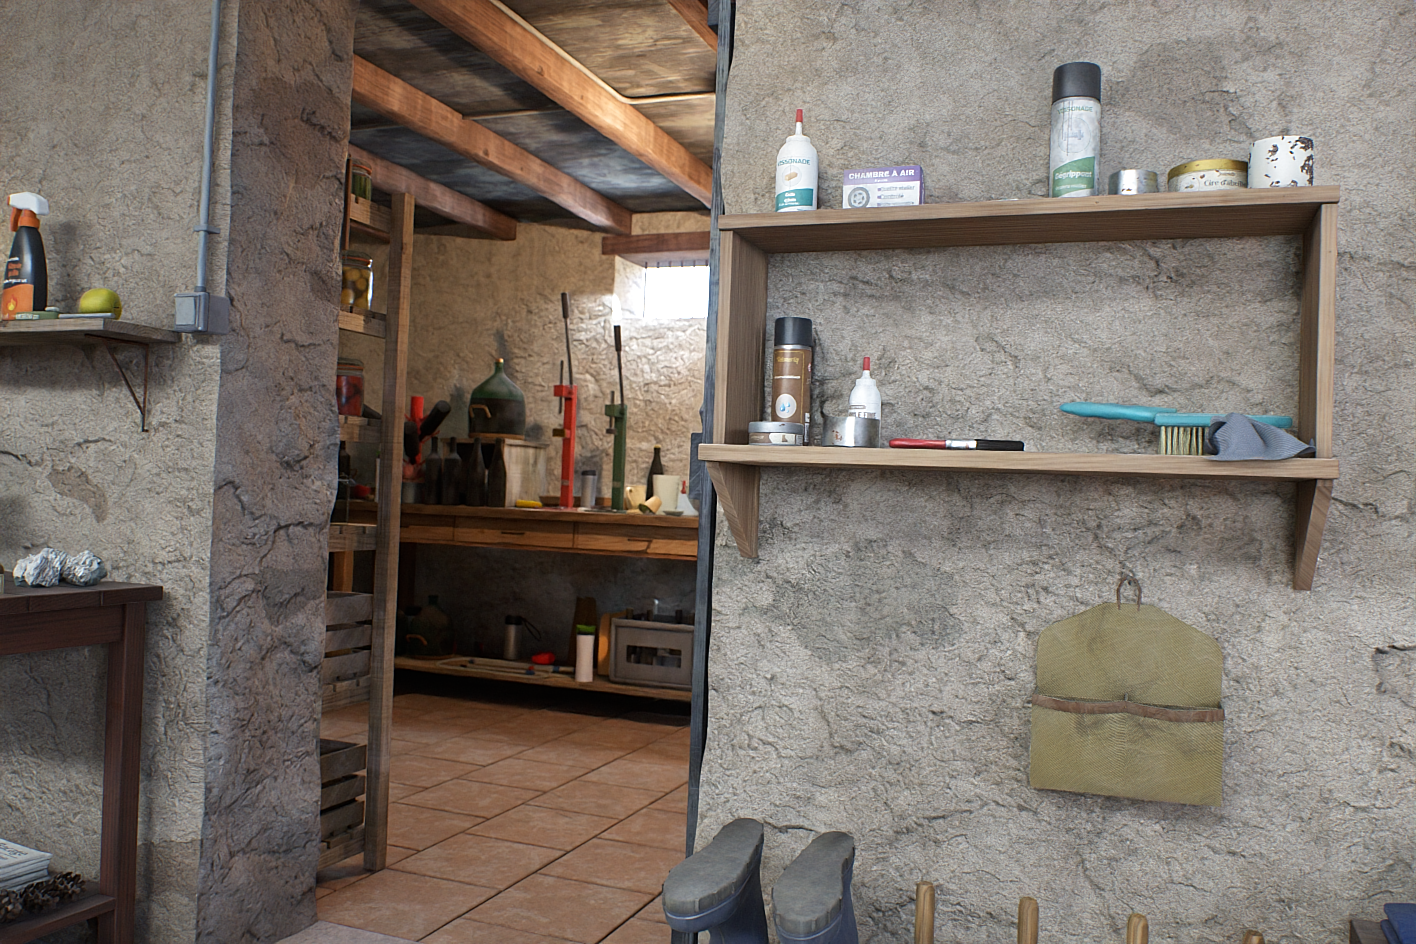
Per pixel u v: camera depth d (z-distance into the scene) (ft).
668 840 10.174
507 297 18.219
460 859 9.418
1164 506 4.983
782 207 5.330
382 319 9.118
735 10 6.145
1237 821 4.841
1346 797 4.694
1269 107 4.877
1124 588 5.050
